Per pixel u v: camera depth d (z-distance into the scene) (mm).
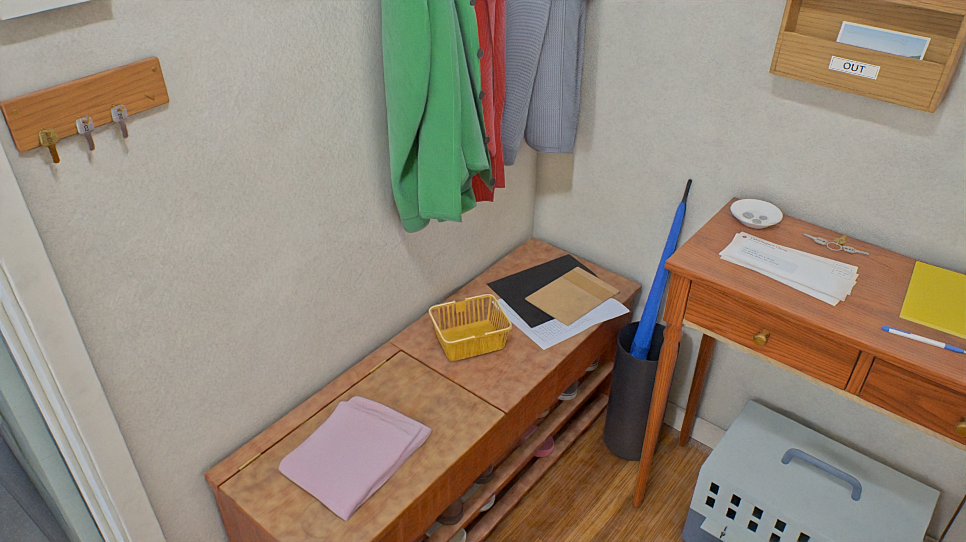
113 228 1129
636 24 1672
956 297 1384
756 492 1655
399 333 1816
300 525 1374
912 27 1323
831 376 1381
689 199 1795
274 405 1576
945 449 1665
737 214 1609
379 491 1437
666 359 1632
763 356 1466
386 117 1509
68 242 1081
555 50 1652
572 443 2129
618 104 1800
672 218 1852
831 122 1497
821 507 1624
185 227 1230
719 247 1527
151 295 1228
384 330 1788
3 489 1984
